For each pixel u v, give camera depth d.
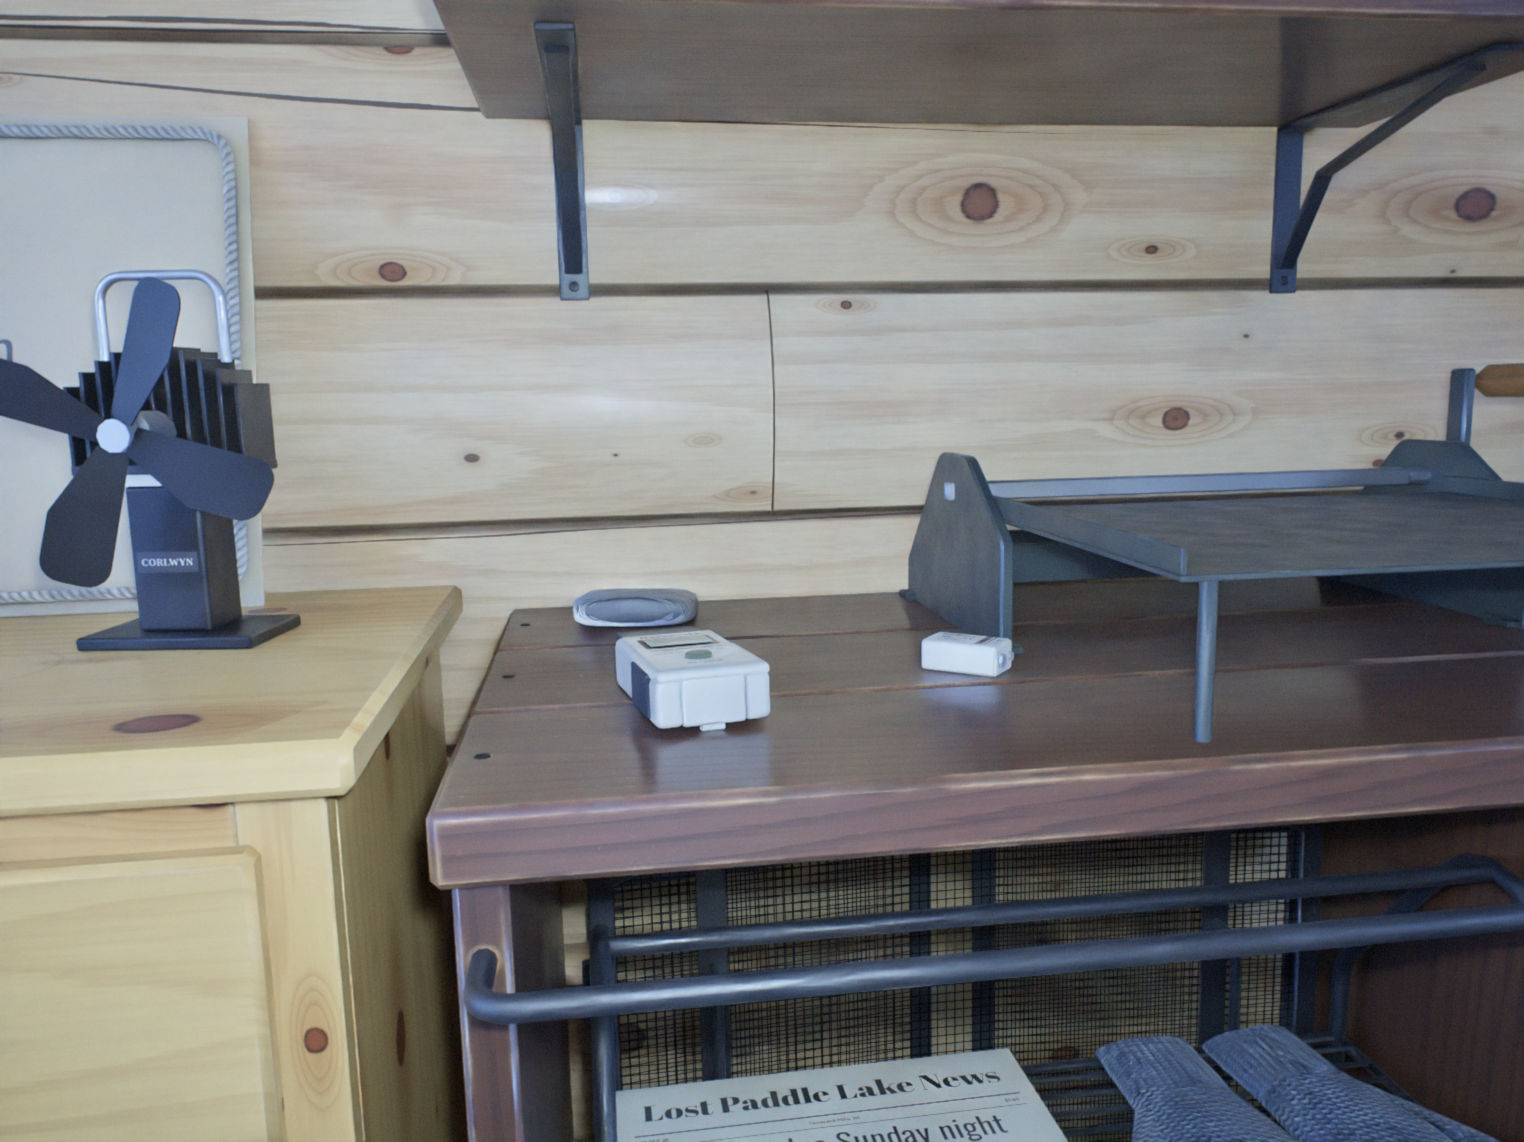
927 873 0.876
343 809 0.555
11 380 0.617
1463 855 0.749
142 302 0.614
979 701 0.600
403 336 0.862
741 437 0.902
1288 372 0.958
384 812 0.652
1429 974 0.839
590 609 0.791
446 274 0.867
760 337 0.898
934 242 0.906
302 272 0.852
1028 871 1.001
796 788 0.479
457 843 0.460
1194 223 0.929
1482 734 0.528
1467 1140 0.742
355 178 0.832
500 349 0.870
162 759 0.478
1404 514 0.681
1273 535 0.603
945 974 0.478
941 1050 1.008
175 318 0.605
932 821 0.487
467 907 0.494
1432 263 0.974
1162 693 0.608
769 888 0.891
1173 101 0.816
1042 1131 0.760
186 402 0.657
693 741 0.542
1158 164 0.912
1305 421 0.968
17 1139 0.505
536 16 0.602
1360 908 0.915
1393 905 0.816
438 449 0.872
